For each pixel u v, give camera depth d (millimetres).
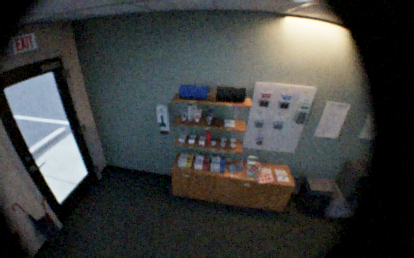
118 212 2376
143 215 2342
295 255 1782
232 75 1871
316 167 2183
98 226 2176
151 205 2486
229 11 1570
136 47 1950
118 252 1895
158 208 2442
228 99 1797
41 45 1622
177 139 2295
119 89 2278
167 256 1871
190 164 2241
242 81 1878
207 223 2232
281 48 1622
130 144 2732
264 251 1871
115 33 1916
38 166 1769
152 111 2333
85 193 2599
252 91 1907
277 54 1659
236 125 1994
